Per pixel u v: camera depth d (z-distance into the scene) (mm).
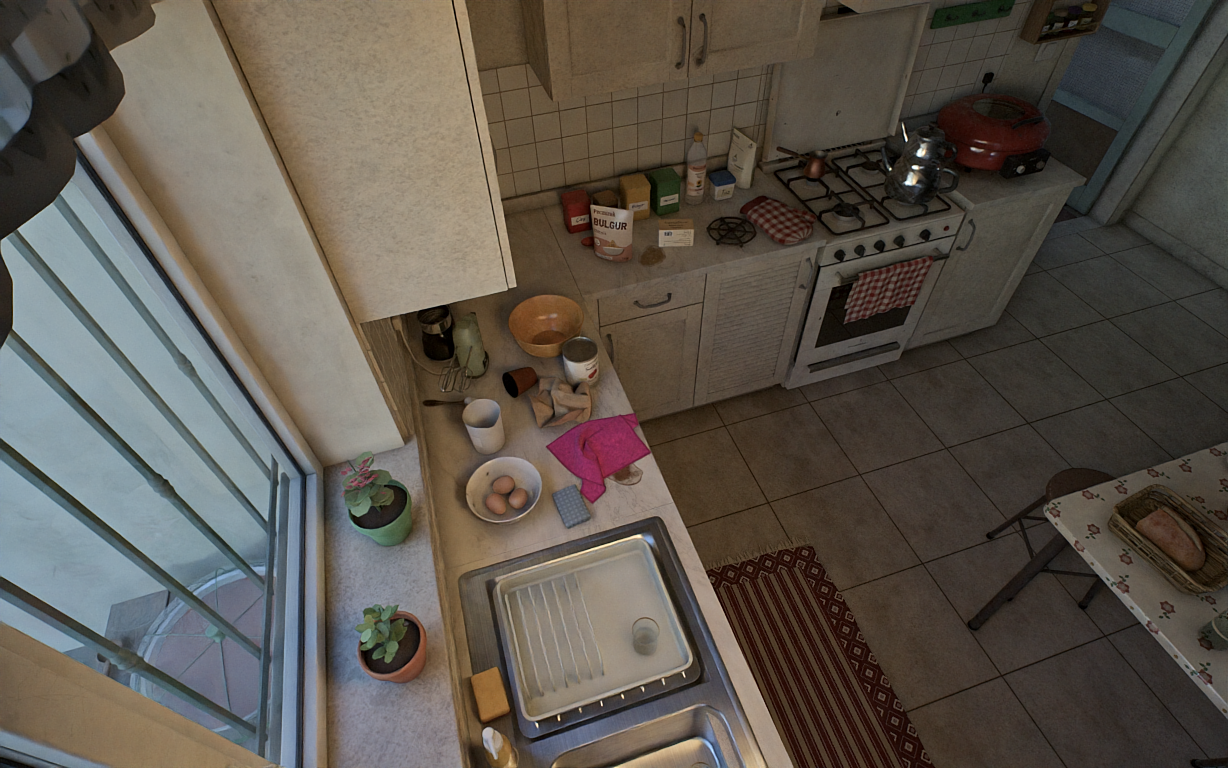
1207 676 1406
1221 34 2995
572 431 1748
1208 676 1406
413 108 1013
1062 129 3804
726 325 2505
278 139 986
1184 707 2035
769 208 2354
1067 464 2664
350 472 1467
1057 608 2263
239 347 1154
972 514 2526
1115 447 2711
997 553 2411
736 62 1996
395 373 1606
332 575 1296
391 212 1127
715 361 2653
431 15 929
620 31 1826
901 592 2325
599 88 1924
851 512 2554
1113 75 3623
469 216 1179
